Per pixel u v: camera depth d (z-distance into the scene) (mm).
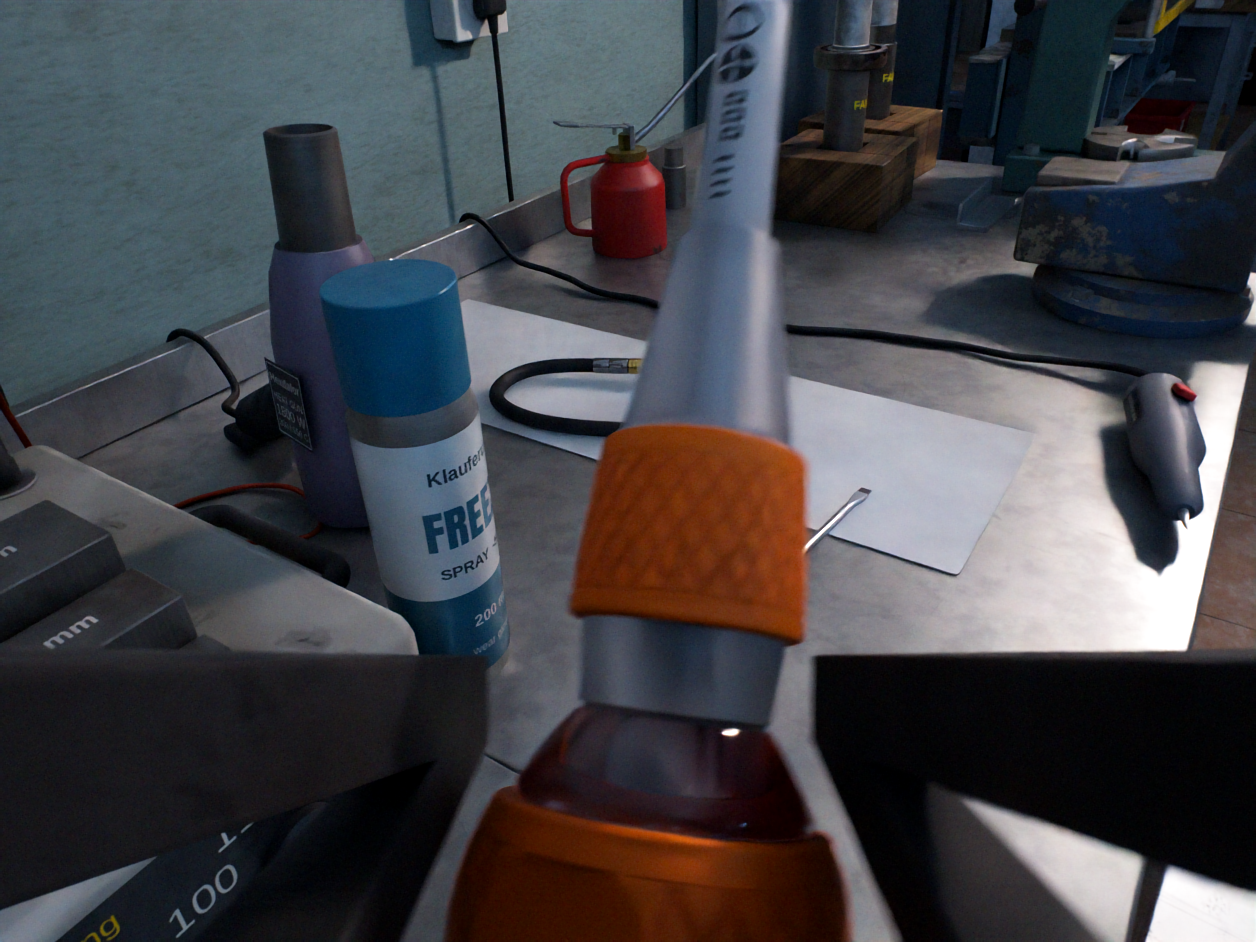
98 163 737
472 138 1076
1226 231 748
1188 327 771
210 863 292
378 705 73
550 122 1184
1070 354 762
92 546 298
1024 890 71
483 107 1077
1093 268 816
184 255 818
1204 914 507
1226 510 2015
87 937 261
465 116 1057
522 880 81
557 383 750
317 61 878
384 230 1002
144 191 774
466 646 447
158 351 714
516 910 81
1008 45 1538
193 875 287
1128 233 788
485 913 82
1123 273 805
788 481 96
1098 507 579
